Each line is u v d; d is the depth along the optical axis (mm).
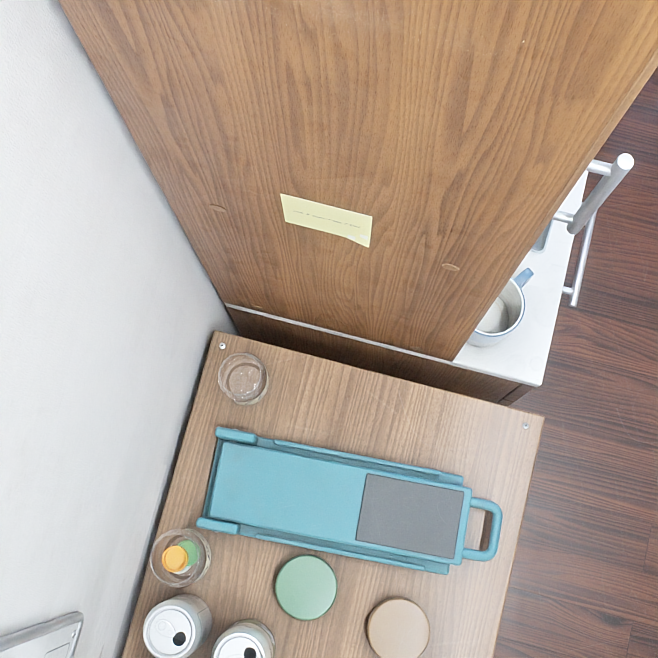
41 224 643
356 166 687
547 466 2132
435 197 706
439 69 515
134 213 846
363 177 705
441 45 490
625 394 2160
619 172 646
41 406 731
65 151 653
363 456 1239
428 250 838
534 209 677
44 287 676
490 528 1246
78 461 864
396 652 1192
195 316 1216
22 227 613
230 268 1110
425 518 1204
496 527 1206
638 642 2061
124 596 1211
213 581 1236
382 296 1047
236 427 1272
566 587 2083
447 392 1280
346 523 1206
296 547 1243
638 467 2130
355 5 474
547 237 1318
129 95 669
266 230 913
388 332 1227
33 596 831
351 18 487
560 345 2182
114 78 647
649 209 2240
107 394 904
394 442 1268
